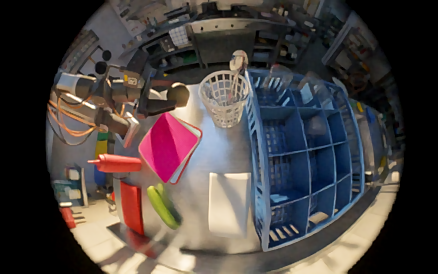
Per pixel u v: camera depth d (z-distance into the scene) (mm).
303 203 190
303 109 237
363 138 327
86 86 70
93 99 100
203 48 1094
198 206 263
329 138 209
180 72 1569
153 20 697
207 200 268
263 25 730
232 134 313
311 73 1471
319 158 253
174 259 154
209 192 271
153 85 219
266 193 176
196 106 345
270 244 150
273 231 200
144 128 339
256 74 263
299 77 252
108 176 600
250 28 799
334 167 183
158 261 122
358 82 1025
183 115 339
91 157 566
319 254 93
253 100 229
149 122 344
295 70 1481
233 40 993
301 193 199
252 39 961
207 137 315
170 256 163
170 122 331
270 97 340
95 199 277
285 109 241
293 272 78
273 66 1502
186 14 628
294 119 247
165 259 142
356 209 144
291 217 227
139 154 313
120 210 249
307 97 288
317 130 261
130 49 740
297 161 242
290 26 655
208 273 120
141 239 192
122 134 311
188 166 296
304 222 163
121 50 774
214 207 256
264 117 291
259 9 742
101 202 296
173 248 207
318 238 156
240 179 275
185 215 256
